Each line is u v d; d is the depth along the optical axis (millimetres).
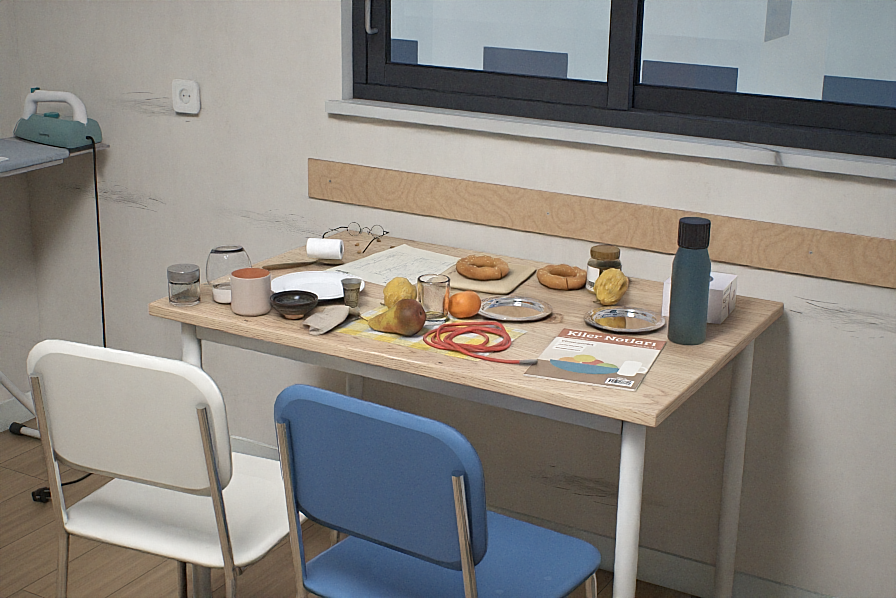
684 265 2483
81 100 3691
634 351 2477
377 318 2555
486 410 3275
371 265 3005
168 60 3499
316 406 2050
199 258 3620
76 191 3790
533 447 3233
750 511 2986
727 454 2867
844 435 2831
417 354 2454
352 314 2641
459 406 3312
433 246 3172
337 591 2188
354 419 2013
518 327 2611
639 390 2300
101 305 3706
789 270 2790
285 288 2795
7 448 3820
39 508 3465
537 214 3055
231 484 2572
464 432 3324
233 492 2539
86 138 3568
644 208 2918
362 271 2960
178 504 2487
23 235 3897
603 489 3164
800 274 2790
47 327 3994
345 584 2208
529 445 3237
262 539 2350
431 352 2466
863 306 2741
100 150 3703
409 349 2479
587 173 2977
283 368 3569
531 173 3047
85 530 2381
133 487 2548
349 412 2013
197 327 2738
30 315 3972
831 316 2780
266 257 3502
